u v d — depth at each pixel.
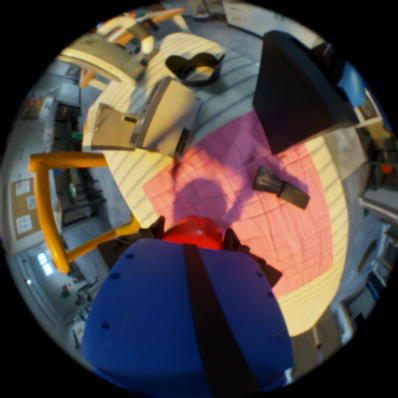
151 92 0.099
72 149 1.300
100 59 0.054
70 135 1.292
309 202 0.135
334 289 0.134
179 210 0.189
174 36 0.106
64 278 2.331
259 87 0.083
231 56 0.110
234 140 0.148
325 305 0.144
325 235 0.133
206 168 0.166
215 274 0.061
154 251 0.072
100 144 0.119
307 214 0.139
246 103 0.132
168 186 0.186
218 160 0.159
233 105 0.137
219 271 0.064
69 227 1.086
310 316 0.163
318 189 0.127
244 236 0.171
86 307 2.109
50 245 0.206
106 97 0.187
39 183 0.177
